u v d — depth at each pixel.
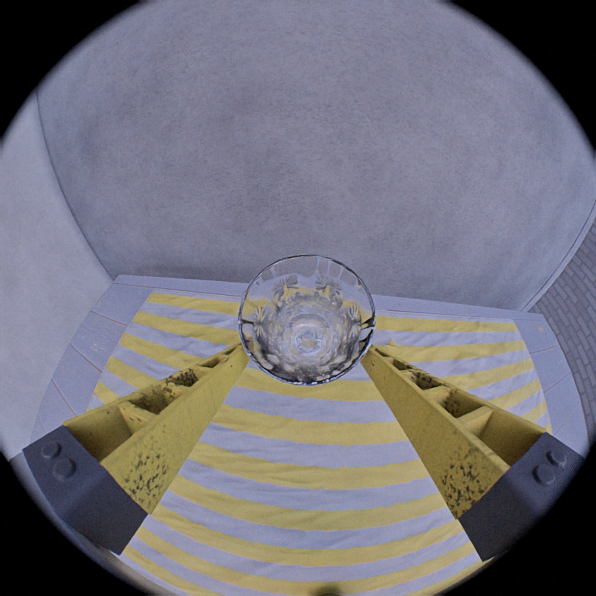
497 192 0.200
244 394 0.240
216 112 0.197
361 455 0.172
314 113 0.202
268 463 0.170
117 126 0.160
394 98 0.151
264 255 0.454
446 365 0.251
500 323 0.299
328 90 0.165
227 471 0.156
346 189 0.306
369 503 0.118
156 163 0.261
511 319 0.302
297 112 0.203
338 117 0.202
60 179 0.189
